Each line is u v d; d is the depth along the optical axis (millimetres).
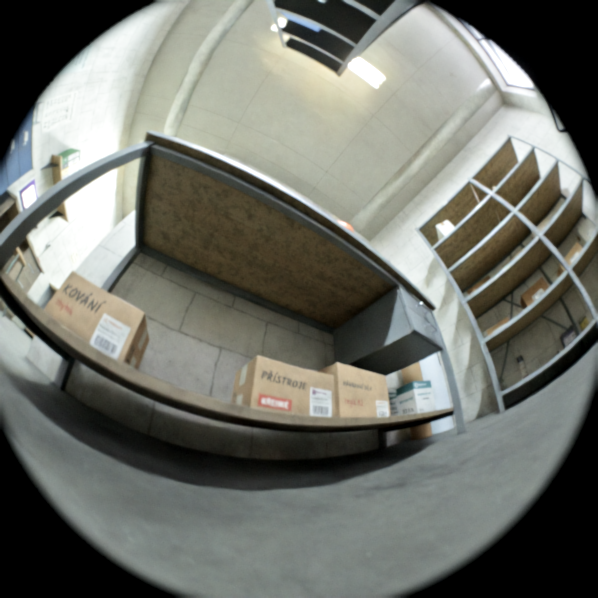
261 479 327
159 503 94
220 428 666
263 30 801
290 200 677
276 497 214
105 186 1951
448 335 1542
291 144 2222
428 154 1969
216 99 1632
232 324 996
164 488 139
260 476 355
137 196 585
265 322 1125
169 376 671
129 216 923
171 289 891
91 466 79
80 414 231
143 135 1821
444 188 2030
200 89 1462
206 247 857
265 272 965
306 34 389
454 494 94
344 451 877
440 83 999
